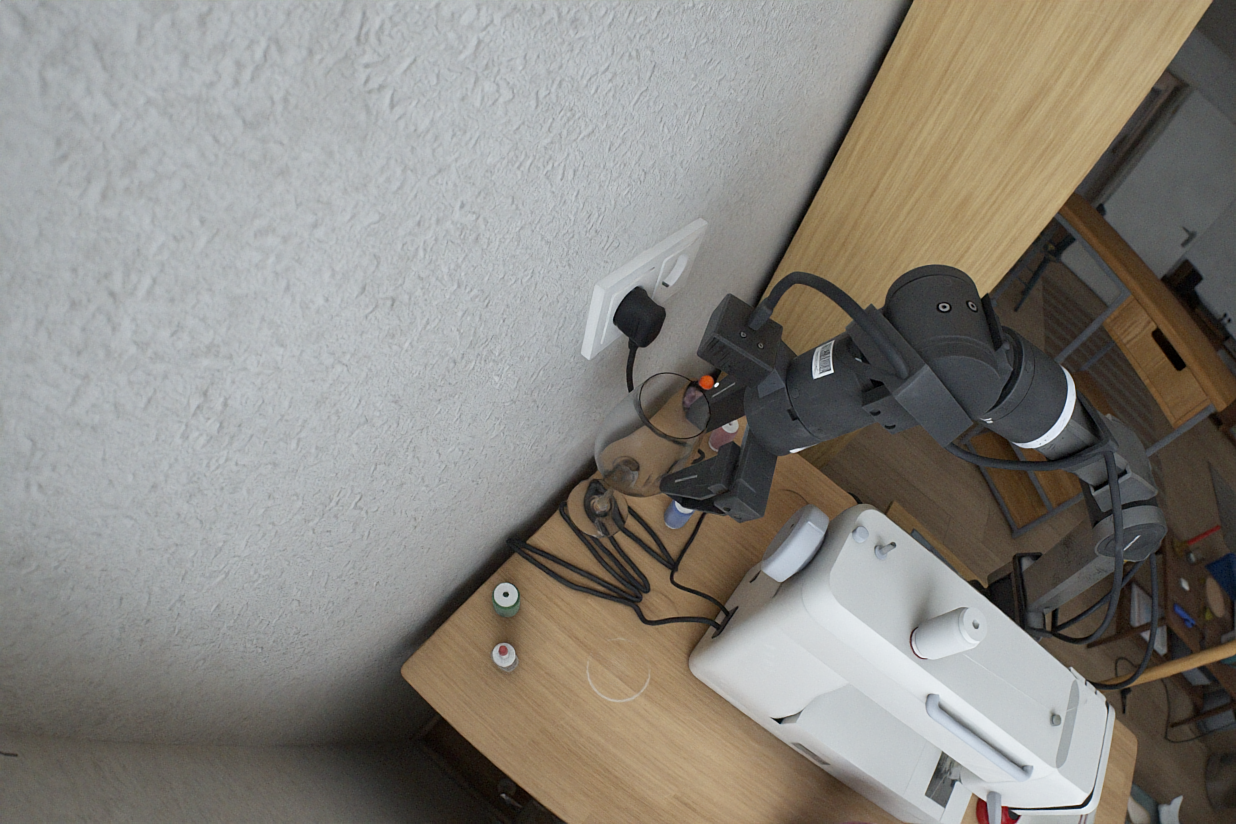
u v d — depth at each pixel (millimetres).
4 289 69
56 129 62
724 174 428
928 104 526
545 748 467
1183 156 2396
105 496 127
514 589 502
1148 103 3691
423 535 398
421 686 473
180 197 103
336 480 254
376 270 191
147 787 172
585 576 577
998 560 1640
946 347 214
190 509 169
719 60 286
